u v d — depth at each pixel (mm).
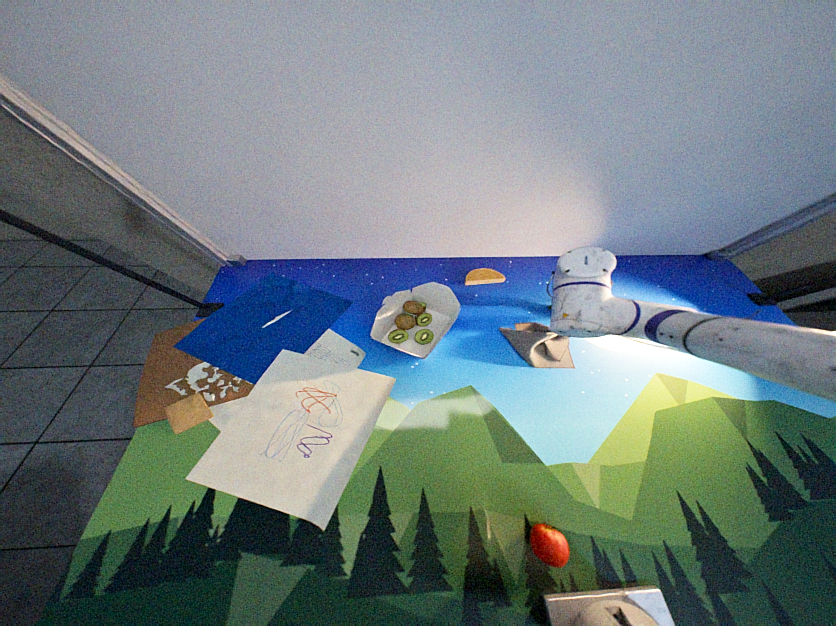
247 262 858
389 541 476
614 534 493
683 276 888
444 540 480
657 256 941
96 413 1186
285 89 405
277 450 552
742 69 404
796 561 479
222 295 778
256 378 630
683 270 905
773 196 678
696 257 945
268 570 450
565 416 612
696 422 615
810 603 449
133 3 314
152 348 687
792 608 445
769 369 265
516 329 743
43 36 338
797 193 671
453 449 565
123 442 1123
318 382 637
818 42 376
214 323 713
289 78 392
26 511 984
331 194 611
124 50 354
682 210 716
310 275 835
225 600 428
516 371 672
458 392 636
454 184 598
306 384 632
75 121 437
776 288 1392
